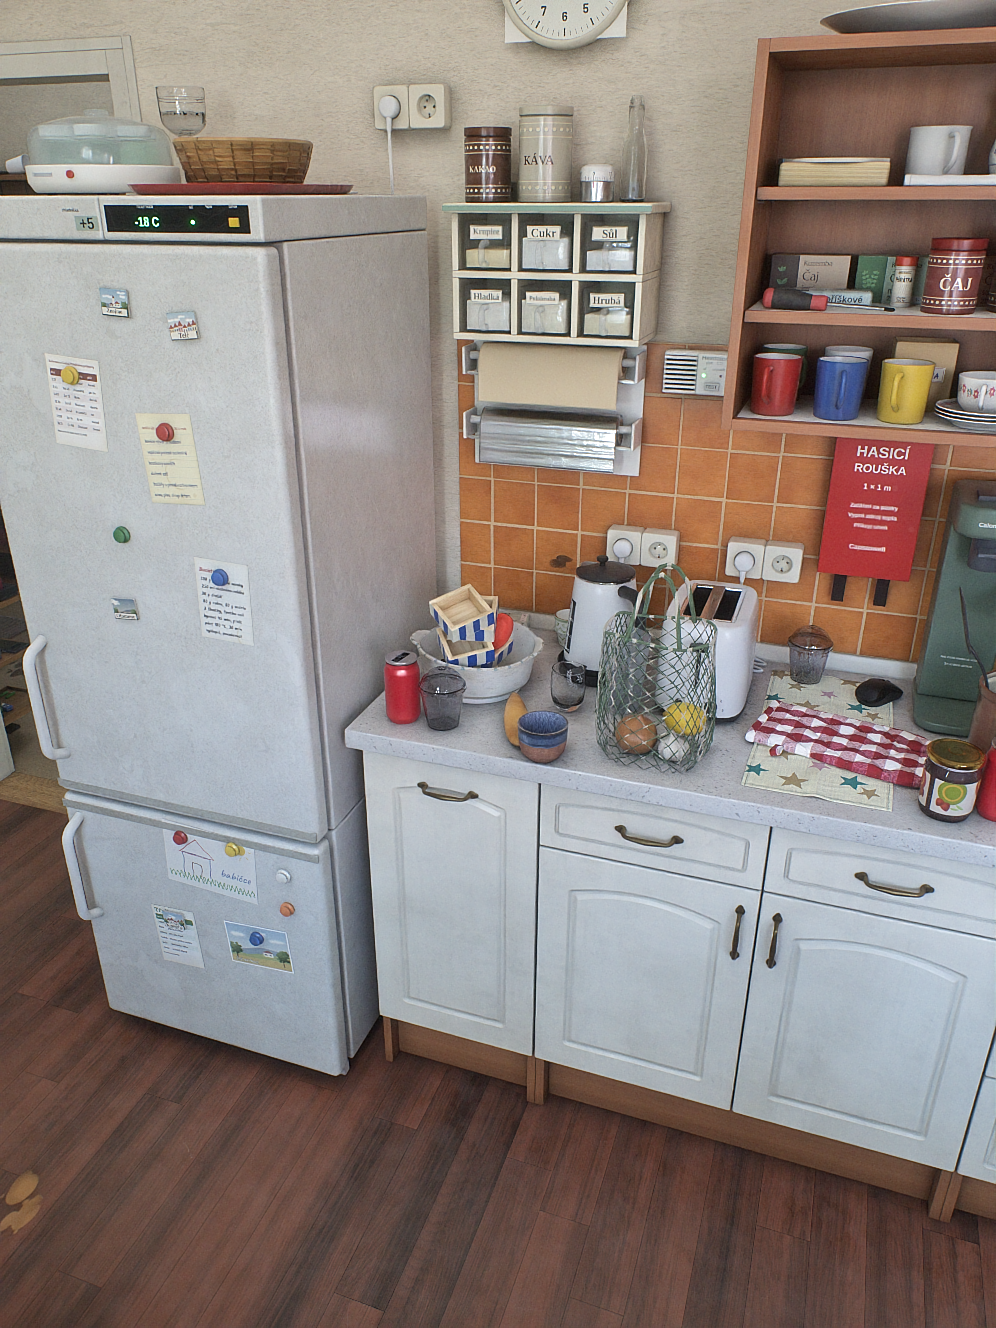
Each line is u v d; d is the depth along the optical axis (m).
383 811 1.926
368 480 1.863
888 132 1.681
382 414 1.878
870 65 1.621
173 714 1.873
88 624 1.853
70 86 4.011
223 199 1.434
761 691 1.991
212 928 2.083
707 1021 1.871
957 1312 1.741
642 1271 1.808
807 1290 1.776
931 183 1.481
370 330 1.784
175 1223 1.894
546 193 1.793
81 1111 2.126
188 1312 1.743
